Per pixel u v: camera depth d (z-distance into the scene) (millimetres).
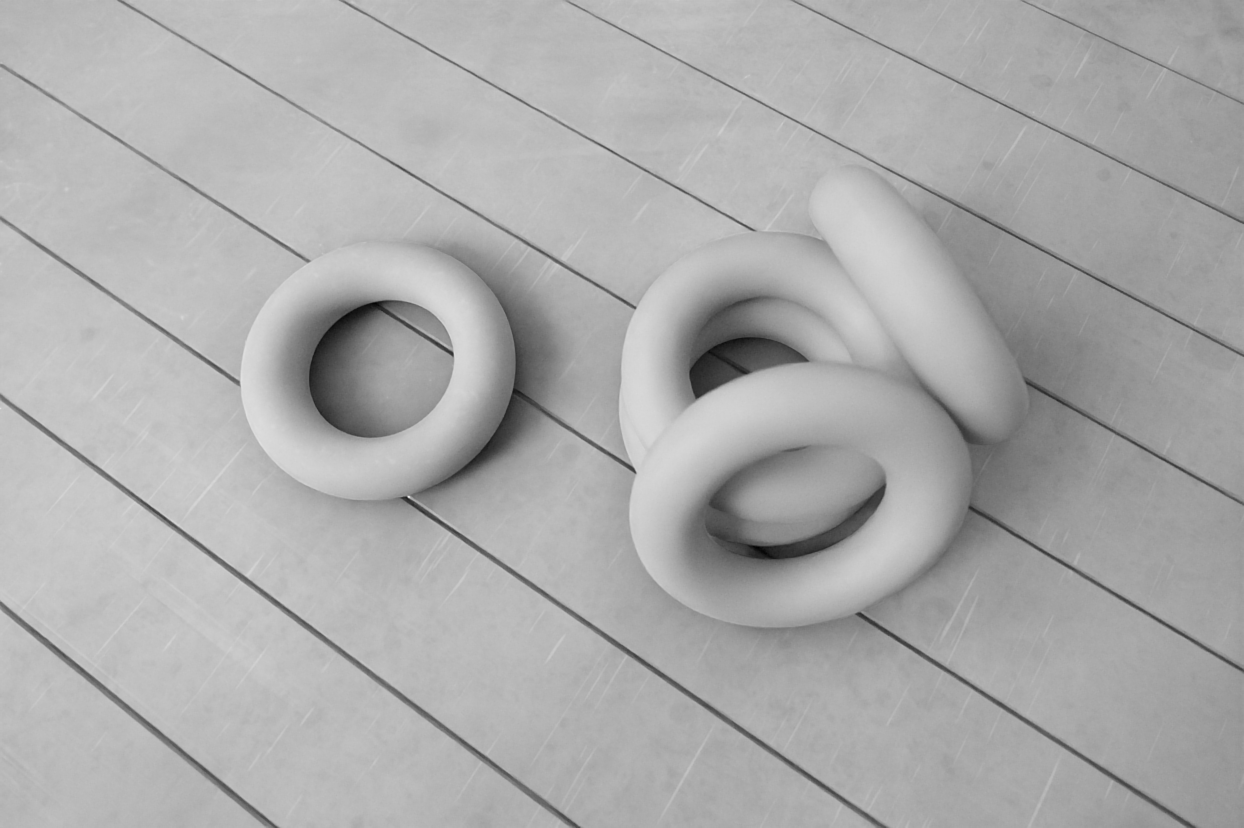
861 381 242
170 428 367
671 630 336
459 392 335
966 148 405
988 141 406
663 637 336
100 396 372
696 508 268
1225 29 424
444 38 431
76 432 367
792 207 396
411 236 395
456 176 405
